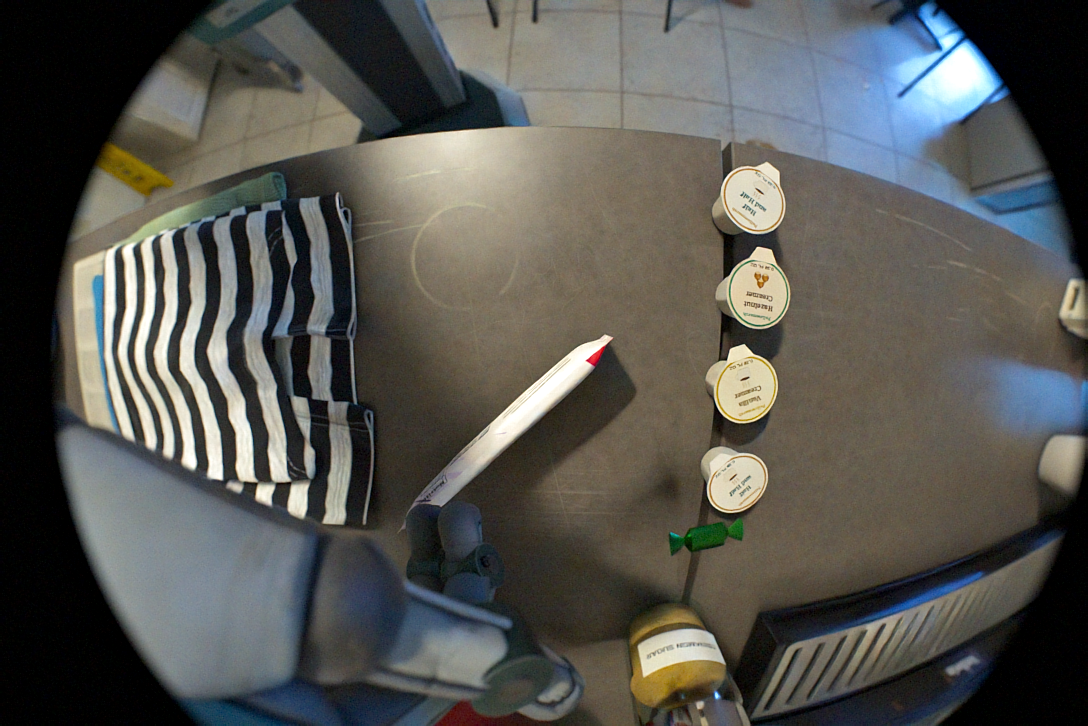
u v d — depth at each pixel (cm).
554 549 20.5
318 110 96.7
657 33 92.7
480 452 15.2
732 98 96.4
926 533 20.8
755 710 19.3
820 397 19.0
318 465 18.7
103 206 77.5
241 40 60.3
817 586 21.3
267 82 93.3
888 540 20.8
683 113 97.8
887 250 17.6
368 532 20.6
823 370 18.8
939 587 18.7
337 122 97.7
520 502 20.1
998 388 18.9
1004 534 21.3
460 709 14.3
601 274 18.1
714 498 16.8
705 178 17.2
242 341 15.7
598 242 17.9
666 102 97.3
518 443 19.5
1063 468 16.7
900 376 18.8
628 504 20.0
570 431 19.4
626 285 18.2
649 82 96.2
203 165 98.1
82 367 19.1
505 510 20.2
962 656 18.2
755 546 20.6
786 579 21.1
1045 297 17.5
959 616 18.6
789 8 88.1
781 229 17.6
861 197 17.1
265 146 98.2
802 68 93.0
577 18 92.1
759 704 19.2
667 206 17.5
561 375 14.7
